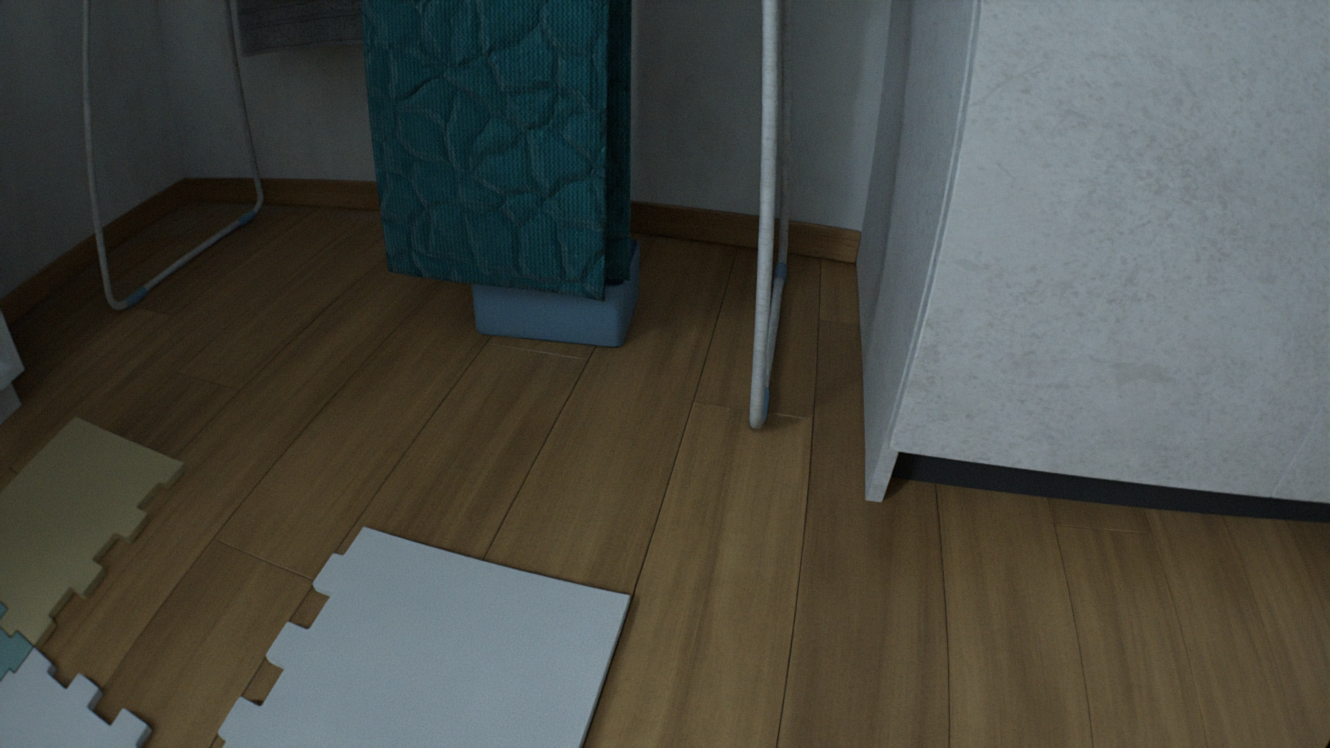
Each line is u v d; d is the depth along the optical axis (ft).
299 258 3.639
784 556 2.017
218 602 1.733
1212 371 1.555
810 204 3.588
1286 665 1.376
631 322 3.106
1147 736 1.337
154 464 2.149
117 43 3.448
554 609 1.806
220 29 3.740
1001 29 1.298
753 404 2.345
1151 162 1.335
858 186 3.465
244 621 1.693
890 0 2.898
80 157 3.413
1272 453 1.612
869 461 2.267
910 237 2.060
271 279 3.431
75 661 1.426
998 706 1.523
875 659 1.694
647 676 1.671
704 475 2.311
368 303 3.216
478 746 1.442
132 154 3.900
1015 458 1.899
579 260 2.484
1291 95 1.078
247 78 3.912
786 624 1.808
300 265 3.565
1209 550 1.876
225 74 3.927
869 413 2.452
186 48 3.867
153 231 4.093
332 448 2.352
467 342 2.947
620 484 2.268
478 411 2.563
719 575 1.958
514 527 2.095
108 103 3.540
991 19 1.293
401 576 1.865
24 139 2.883
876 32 3.006
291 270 3.516
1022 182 1.477
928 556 1.995
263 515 2.051
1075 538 2.009
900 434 1.955
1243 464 1.670
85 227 3.596
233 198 4.440
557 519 2.131
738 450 2.417
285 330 3.004
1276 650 1.440
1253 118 1.162
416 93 2.243
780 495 2.234
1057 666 1.600
